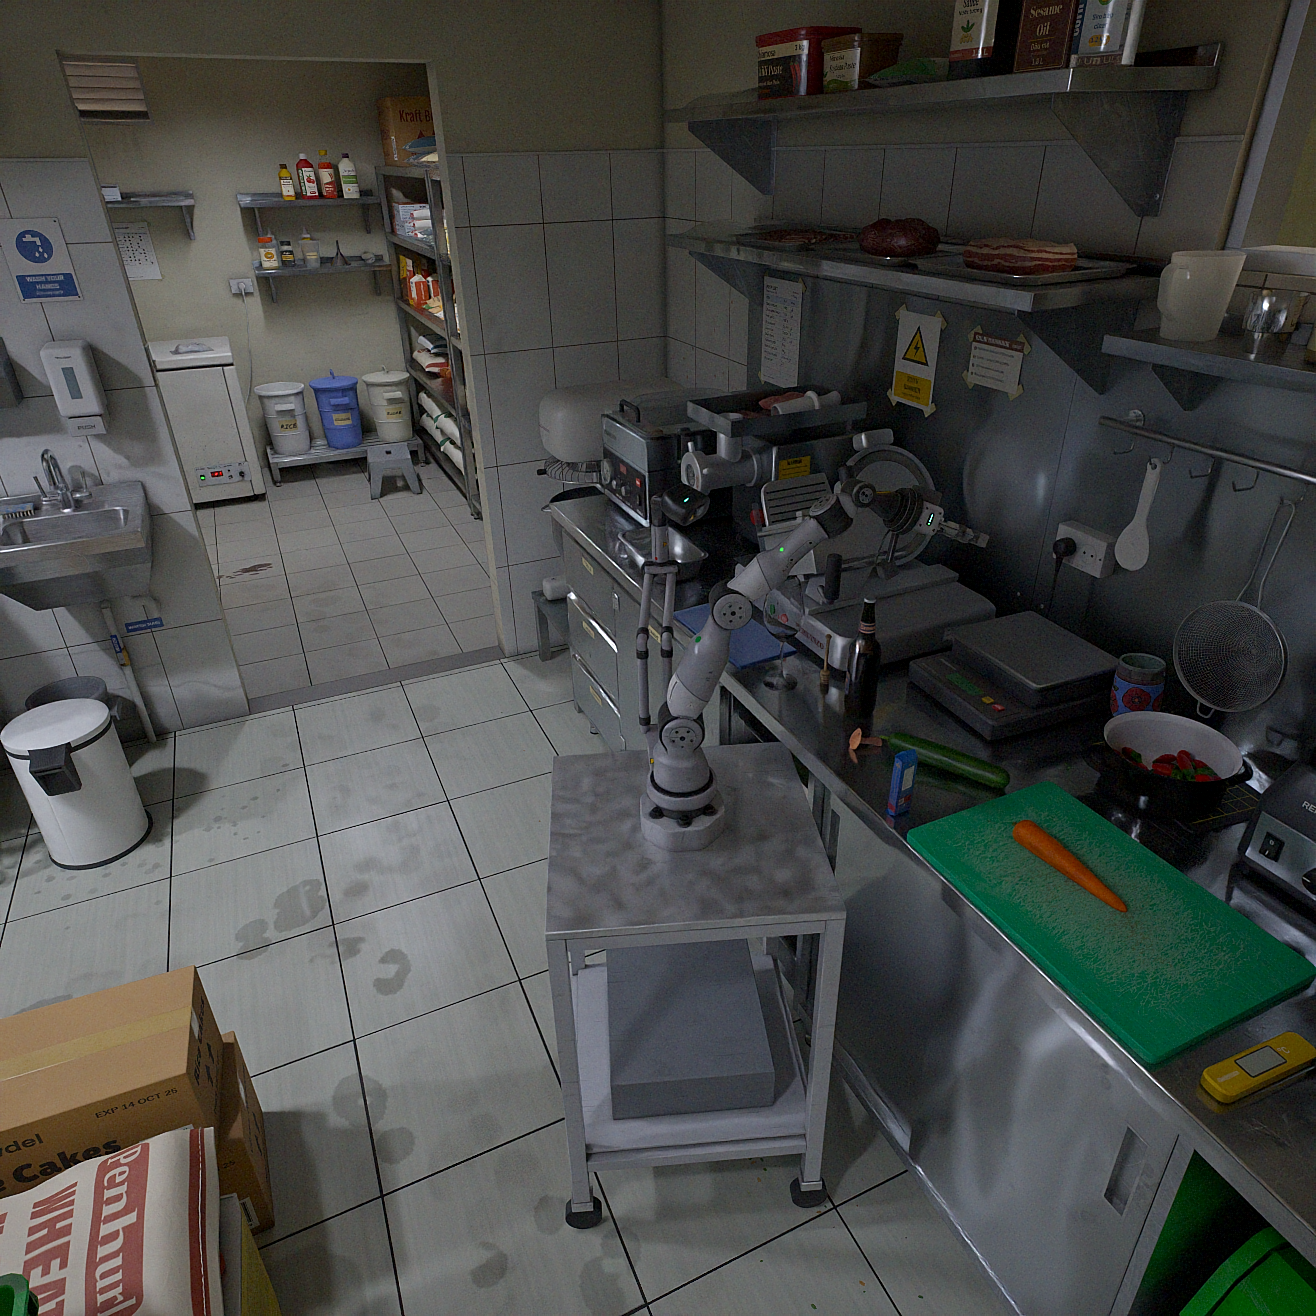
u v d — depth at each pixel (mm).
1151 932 1242
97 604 3029
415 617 4097
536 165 3000
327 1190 1844
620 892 1458
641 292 3326
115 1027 1619
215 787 3021
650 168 3152
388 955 2373
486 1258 1726
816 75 2008
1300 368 1264
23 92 2428
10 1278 1069
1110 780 1506
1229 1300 1208
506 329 3185
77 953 2407
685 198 3074
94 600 2830
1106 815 1479
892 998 1679
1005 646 1771
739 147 2522
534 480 3468
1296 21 1349
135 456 2888
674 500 1666
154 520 2989
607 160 3084
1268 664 1554
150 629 3131
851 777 1579
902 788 1456
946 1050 1514
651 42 2988
